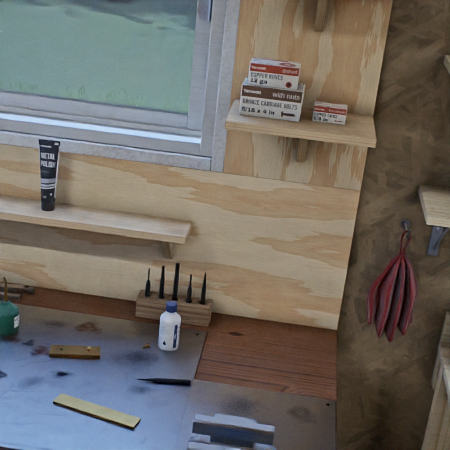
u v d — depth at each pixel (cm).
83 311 211.4
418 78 190.2
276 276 210.9
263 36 189.8
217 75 195.7
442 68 188.7
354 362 218.5
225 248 209.9
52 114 210.2
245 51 191.5
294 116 182.3
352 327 214.9
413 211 201.7
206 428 152.6
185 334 204.7
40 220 202.2
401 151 196.8
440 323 211.4
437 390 209.7
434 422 212.2
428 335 213.1
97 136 204.9
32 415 170.4
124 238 212.3
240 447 147.1
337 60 189.6
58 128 205.4
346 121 186.5
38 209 206.0
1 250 218.0
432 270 206.6
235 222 207.0
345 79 190.9
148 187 206.5
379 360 217.4
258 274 211.3
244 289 213.3
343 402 223.3
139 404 177.1
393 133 195.5
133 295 217.9
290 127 178.3
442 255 204.8
